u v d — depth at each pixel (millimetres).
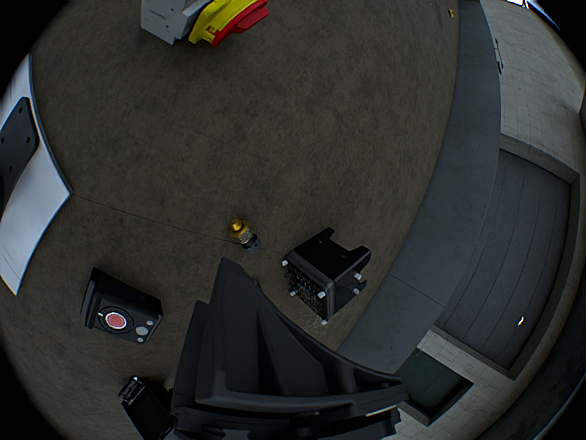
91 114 90
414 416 1509
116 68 85
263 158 237
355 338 757
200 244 226
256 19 110
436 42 412
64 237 102
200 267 237
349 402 52
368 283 650
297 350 82
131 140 132
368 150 365
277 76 198
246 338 71
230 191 227
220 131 190
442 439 982
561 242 940
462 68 620
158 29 82
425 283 641
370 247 536
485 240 1985
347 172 349
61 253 101
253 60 171
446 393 1557
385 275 752
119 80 95
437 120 584
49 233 85
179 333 246
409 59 343
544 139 1028
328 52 220
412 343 597
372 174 404
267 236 290
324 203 341
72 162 92
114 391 166
